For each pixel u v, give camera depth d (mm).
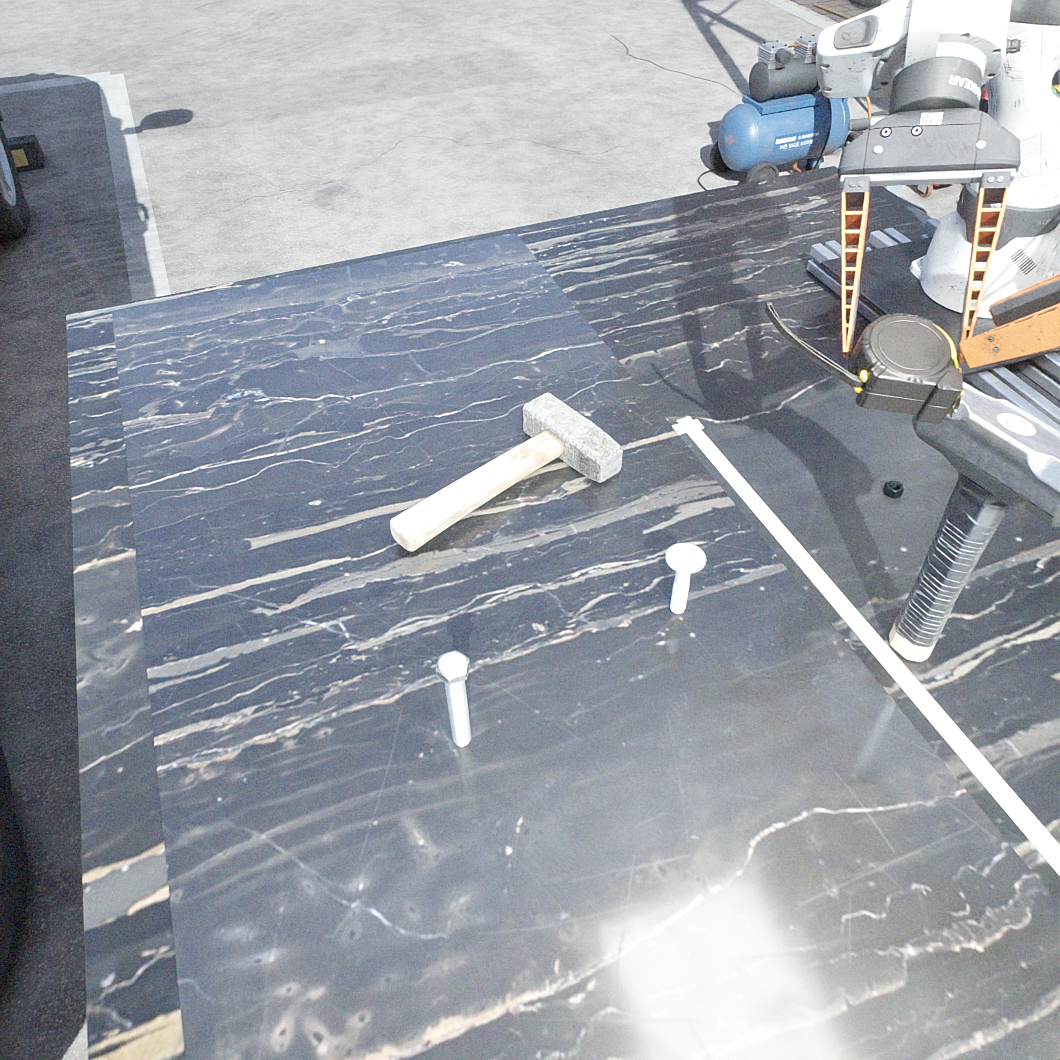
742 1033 590
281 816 703
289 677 798
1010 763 732
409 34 4704
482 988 611
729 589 866
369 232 3116
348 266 1328
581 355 1154
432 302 1252
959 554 704
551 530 927
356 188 3371
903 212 1437
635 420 1056
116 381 1130
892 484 964
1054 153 991
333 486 979
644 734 752
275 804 711
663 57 4395
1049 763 732
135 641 833
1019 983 610
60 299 2818
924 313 1136
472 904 652
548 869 670
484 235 1398
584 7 5016
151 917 651
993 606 851
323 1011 602
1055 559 893
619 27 4747
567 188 3350
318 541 919
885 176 654
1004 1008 599
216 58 4464
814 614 843
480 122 3824
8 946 1345
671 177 3408
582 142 3657
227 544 918
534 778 724
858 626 835
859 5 4982
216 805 711
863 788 715
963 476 664
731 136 3174
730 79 4164
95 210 3264
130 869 677
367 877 668
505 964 622
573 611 849
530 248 1366
